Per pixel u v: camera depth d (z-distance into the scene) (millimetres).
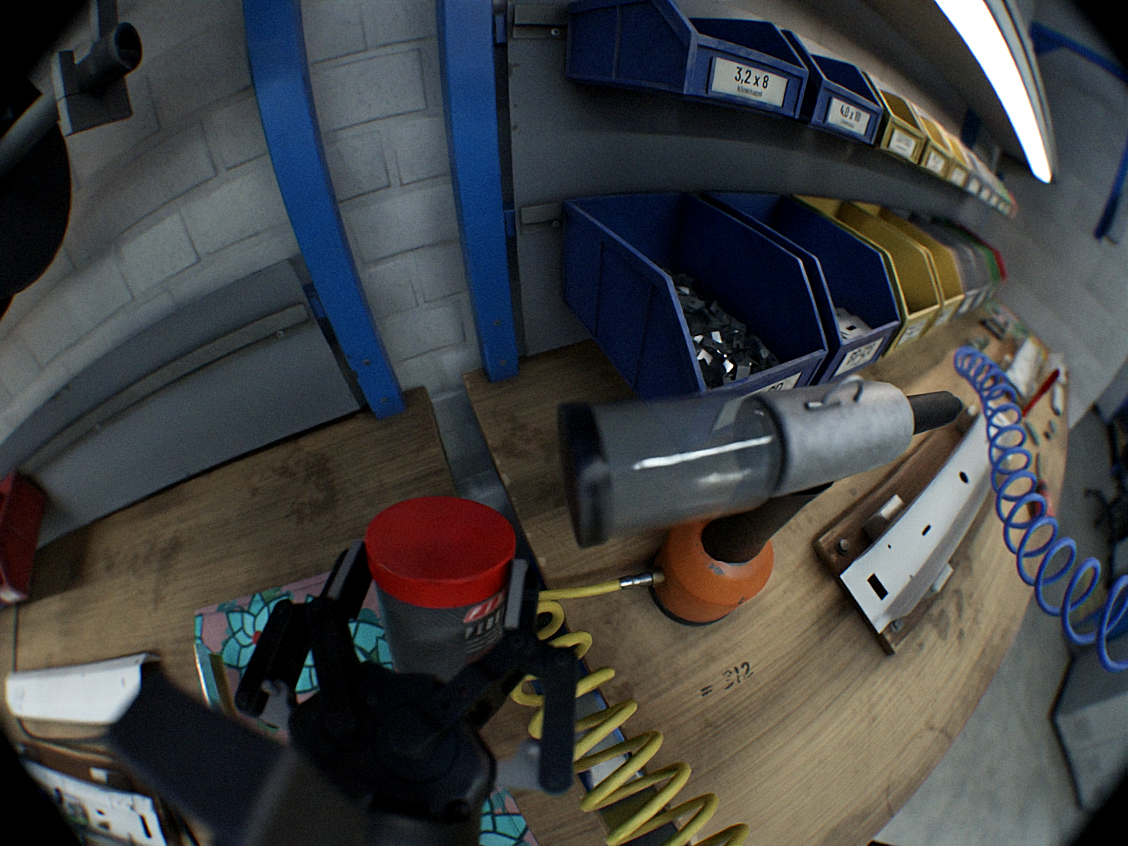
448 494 376
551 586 319
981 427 392
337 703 95
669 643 286
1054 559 996
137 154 138
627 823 118
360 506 360
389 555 154
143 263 209
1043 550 182
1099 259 454
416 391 470
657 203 369
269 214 270
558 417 150
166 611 241
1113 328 475
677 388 275
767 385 282
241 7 105
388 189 320
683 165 355
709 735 231
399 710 105
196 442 311
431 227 371
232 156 207
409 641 159
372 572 156
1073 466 1407
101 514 263
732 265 354
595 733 155
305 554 319
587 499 118
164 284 242
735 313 377
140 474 281
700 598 242
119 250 182
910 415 144
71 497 215
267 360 307
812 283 303
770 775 201
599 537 126
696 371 243
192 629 239
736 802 188
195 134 168
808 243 415
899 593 255
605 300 333
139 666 167
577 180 328
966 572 295
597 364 507
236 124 188
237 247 273
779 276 305
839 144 394
